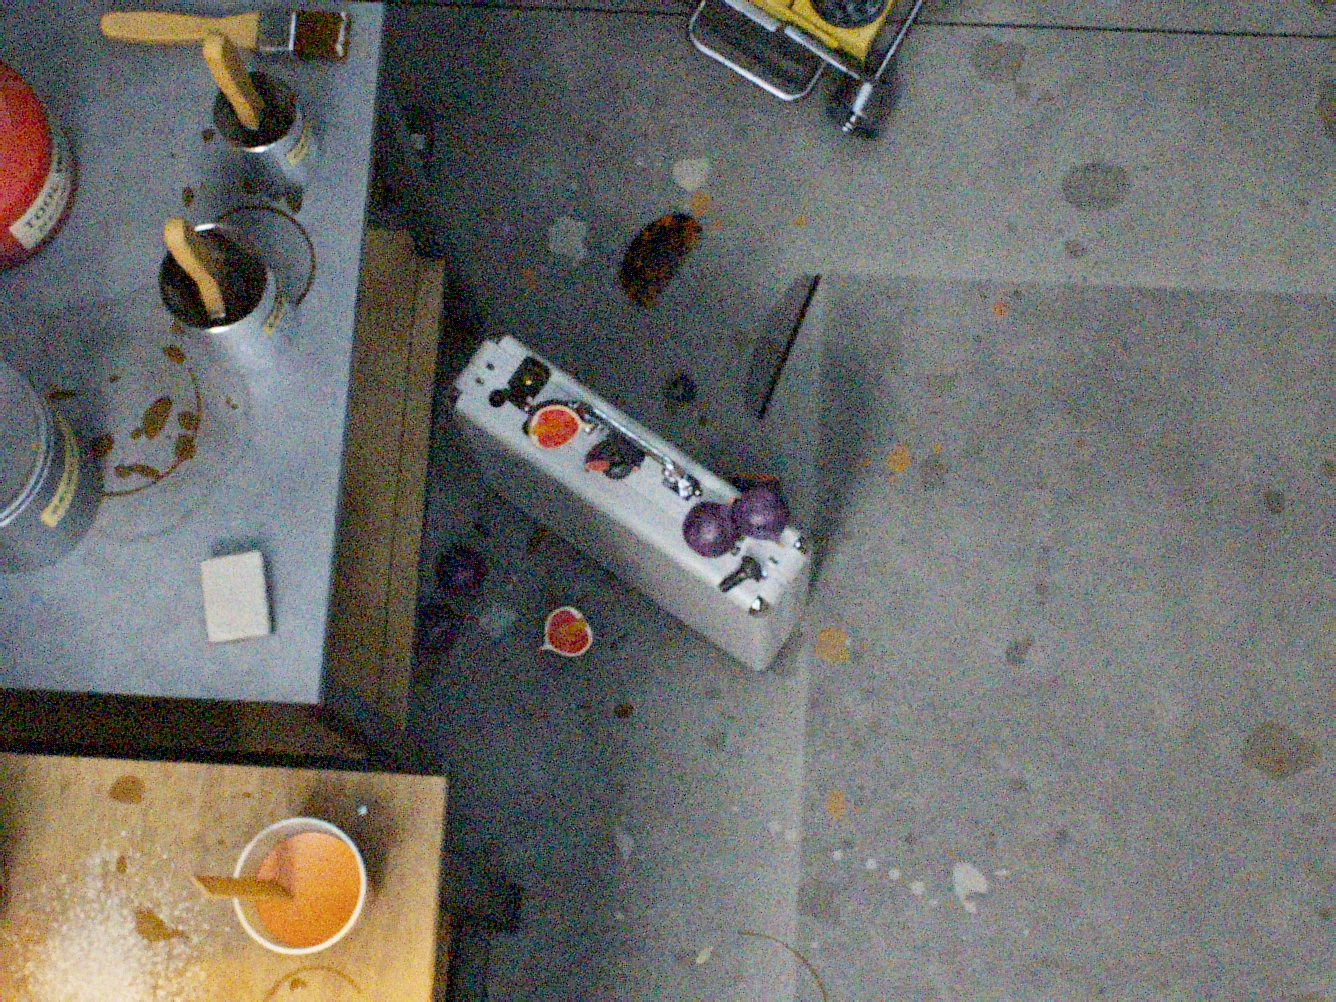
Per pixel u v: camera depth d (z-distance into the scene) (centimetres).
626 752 255.4
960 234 268.2
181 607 179.2
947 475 261.5
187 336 184.5
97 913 163.9
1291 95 270.7
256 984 162.3
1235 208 267.7
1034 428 262.4
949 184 269.8
